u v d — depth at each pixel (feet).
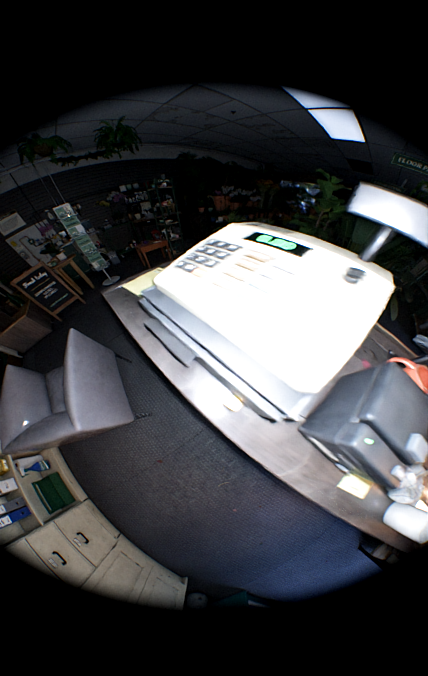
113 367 2.837
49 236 4.741
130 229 8.119
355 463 0.342
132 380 3.840
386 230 0.316
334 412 0.571
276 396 0.520
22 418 1.322
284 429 0.728
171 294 0.785
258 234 0.682
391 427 0.318
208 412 0.805
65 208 2.588
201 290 0.685
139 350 4.384
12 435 1.044
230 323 0.595
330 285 0.502
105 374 2.388
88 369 1.980
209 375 0.934
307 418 0.715
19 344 3.998
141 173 4.656
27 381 1.804
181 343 0.785
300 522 1.542
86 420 1.372
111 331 4.839
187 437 3.031
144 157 3.656
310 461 0.601
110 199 5.041
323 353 0.458
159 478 2.428
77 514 1.171
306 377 0.458
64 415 1.424
